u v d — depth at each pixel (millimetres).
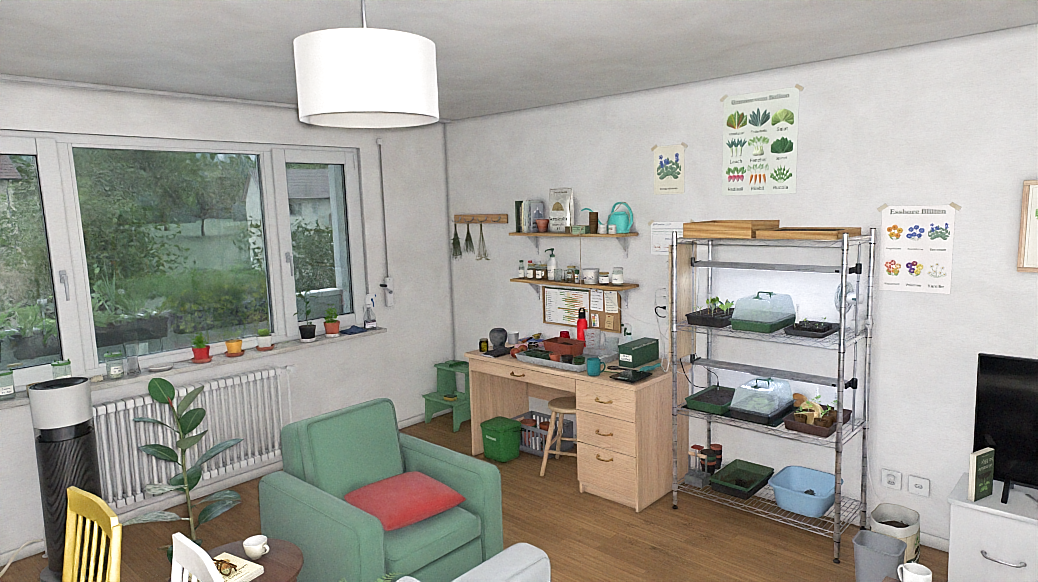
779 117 3642
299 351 4652
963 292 3174
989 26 2896
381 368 5174
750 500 3929
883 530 3073
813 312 3642
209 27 2475
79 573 3362
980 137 3064
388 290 5108
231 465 4230
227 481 4335
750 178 3788
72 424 3277
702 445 4199
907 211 3287
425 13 2351
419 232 5358
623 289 4245
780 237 3285
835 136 3465
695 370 4168
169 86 3632
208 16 2336
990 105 3028
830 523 3643
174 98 3957
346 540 2517
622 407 3771
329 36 1841
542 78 3660
